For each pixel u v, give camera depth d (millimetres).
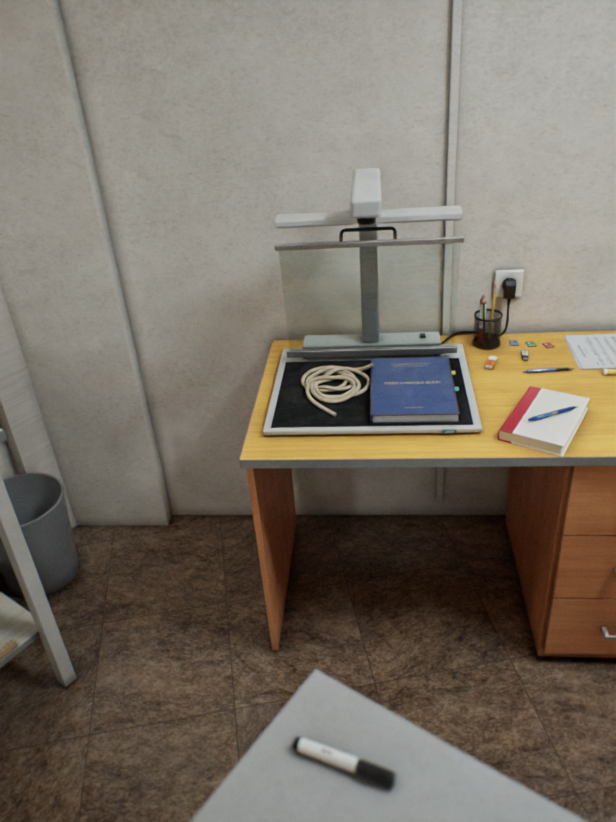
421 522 2544
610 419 1712
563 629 1909
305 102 1869
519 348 2063
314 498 2582
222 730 1889
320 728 930
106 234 2085
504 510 2537
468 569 2328
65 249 2085
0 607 2035
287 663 2059
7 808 1748
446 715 1878
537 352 2033
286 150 1939
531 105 1827
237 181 1995
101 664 2106
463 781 856
